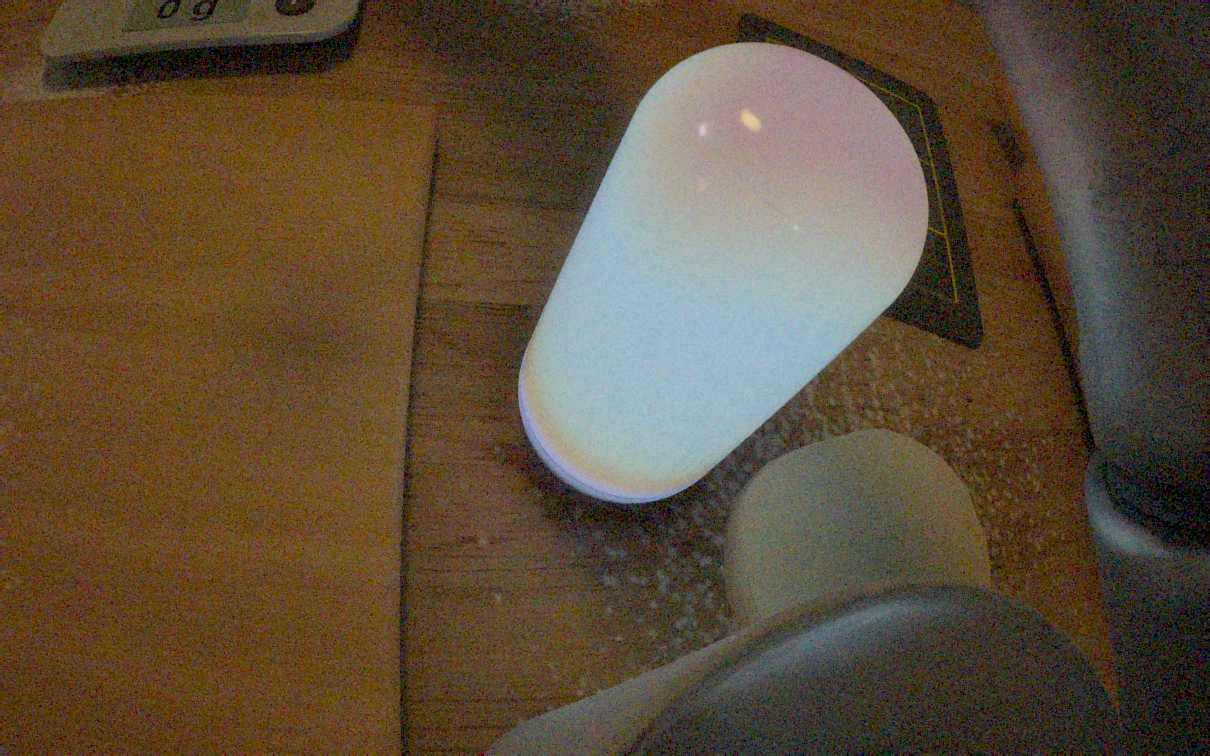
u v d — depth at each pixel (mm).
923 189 116
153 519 164
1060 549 261
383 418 195
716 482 232
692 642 206
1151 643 75
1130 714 84
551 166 271
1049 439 286
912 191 111
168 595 157
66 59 217
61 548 151
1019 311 317
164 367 182
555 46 305
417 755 172
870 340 277
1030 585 249
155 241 197
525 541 207
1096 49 63
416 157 237
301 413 189
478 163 263
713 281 113
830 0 401
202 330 190
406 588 192
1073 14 64
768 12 370
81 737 130
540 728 110
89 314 181
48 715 129
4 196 185
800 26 372
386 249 218
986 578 224
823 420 253
